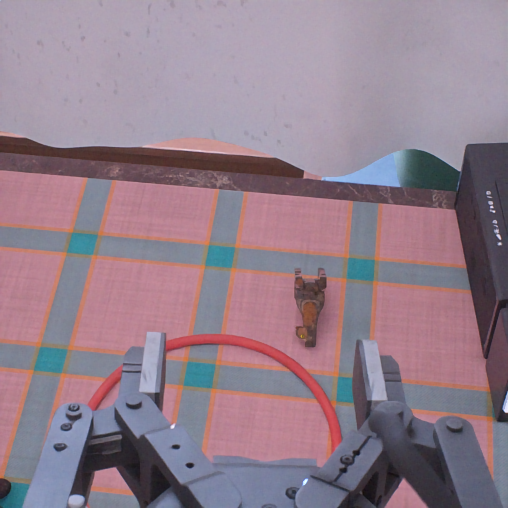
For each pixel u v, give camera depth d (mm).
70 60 874
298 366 795
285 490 332
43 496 324
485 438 767
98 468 363
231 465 341
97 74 884
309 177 1368
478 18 807
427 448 359
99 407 784
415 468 213
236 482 334
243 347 814
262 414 780
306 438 768
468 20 815
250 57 863
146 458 344
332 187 911
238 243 874
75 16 843
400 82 877
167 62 883
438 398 786
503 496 740
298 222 887
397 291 844
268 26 833
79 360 808
